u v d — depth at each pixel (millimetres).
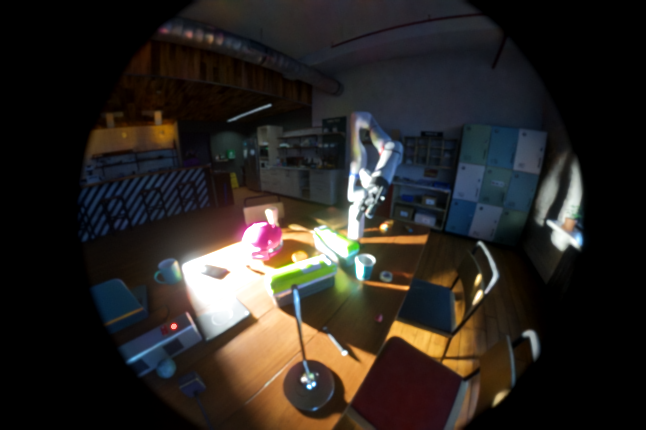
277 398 308
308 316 552
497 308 1244
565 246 1107
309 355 422
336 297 639
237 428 233
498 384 302
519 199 1921
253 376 352
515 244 2064
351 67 3317
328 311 575
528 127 1886
